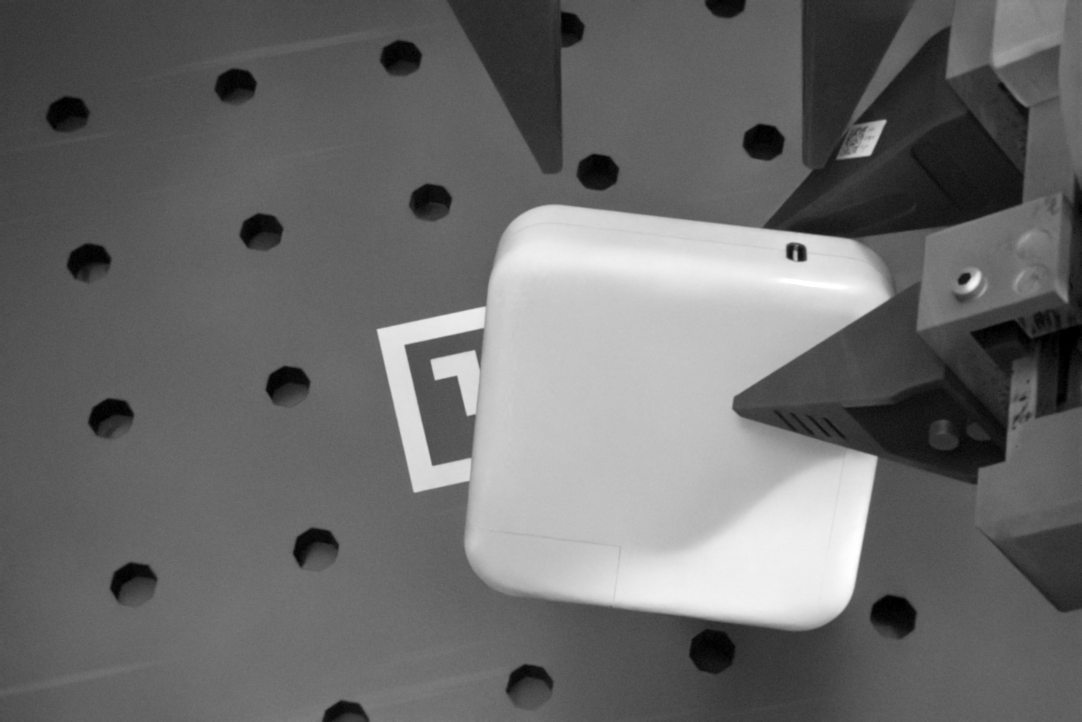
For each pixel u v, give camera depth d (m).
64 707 0.642
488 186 0.704
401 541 0.659
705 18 0.727
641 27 0.726
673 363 0.488
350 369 0.681
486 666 0.645
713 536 0.506
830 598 0.511
